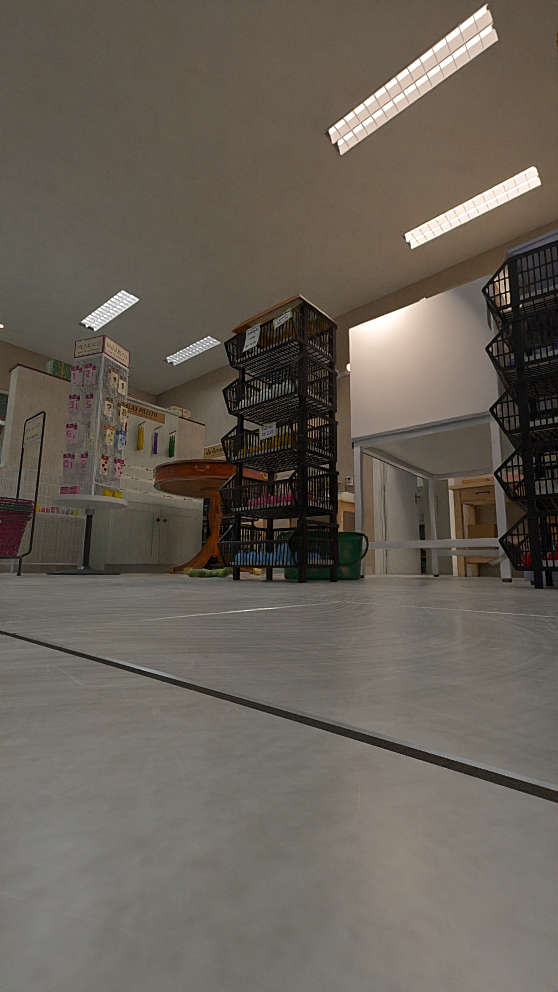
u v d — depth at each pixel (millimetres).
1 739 139
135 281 5340
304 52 2987
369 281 5285
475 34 2892
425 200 4137
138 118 3428
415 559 5695
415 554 5710
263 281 5304
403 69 3077
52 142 3634
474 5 2748
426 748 135
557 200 4139
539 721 161
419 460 3295
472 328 2423
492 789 111
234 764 122
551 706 179
